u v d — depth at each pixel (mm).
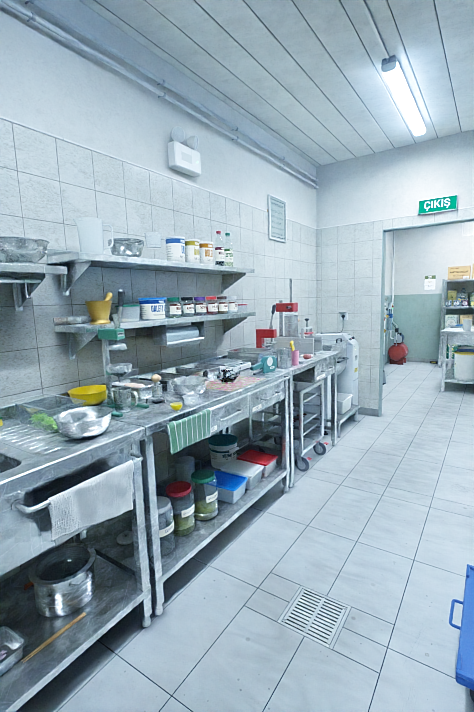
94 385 1980
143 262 1985
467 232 7064
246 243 3257
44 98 1769
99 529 2062
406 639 1541
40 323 1811
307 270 4341
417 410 4580
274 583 1869
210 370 2427
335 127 3386
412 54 2393
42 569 1596
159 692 1365
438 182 3736
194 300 2509
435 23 2125
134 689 1378
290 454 2760
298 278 4154
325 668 1432
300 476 2983
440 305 7493
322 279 4533
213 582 1889
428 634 1561
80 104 1920
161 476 2551
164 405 1834
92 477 1365
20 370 1746
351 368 4256
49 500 1150
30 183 1737
